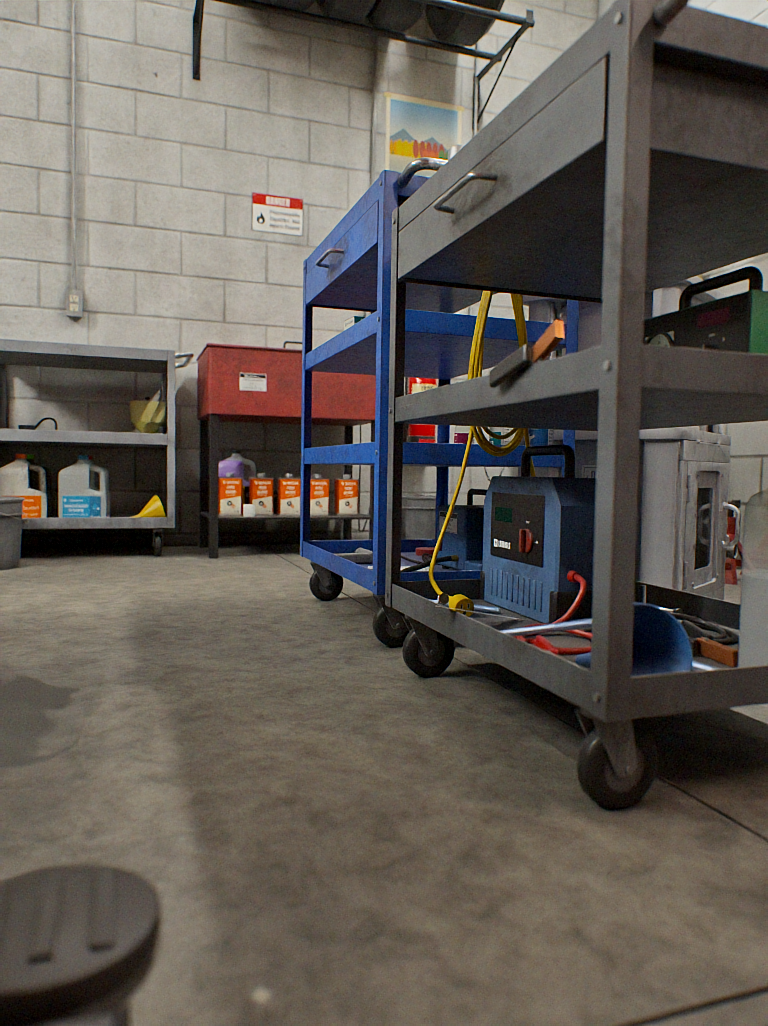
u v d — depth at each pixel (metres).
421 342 1.673
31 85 3.315
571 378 0.844
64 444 3.345
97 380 3.469
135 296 3.506
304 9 3.426
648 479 1.782
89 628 1.766
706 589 1.935
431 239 1.221
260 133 3.648
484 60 4.008
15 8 3.279
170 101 3.507
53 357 3.073
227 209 3.618
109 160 3.435
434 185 1.217
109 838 0.774
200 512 3.556
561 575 1.228
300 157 3.717
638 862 0.745
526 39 4.081
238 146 3.618
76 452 3.456
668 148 0.803
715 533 1.993
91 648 1.574
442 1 3.353
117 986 0.401
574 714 1.198
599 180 0.902
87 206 3.416
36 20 3.310
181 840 0.772
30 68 3.311
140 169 3.480
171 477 3.137
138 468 3.549
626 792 0.855
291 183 3.710
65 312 3.410
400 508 1.436
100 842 0.765
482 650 1.054
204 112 3.559
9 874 0.703
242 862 0.731
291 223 3.718
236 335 3.663
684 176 0.886
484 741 1.071
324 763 0.981
